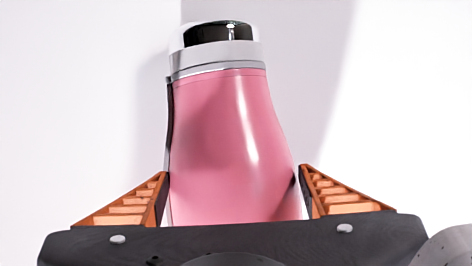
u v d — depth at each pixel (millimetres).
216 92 301
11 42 315
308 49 379
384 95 400
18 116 317
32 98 320
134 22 340
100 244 202
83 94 330
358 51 392
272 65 371
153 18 344
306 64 379
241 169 291
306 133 379
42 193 322
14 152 317
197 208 293
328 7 384
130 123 340
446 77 419
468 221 429
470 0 429
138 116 342
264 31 369
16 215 317
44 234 322
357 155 392
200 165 294
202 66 303
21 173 318
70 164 328
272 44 371
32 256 320
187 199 298
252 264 163
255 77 310
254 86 308
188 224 298
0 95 313
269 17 370
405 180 406
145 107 343
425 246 137
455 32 423
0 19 313
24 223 318
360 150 393
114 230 213
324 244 195
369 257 184
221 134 295
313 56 381
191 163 297
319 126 382
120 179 338
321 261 183
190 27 306
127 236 208
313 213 260
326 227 208
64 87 327
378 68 398
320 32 382
